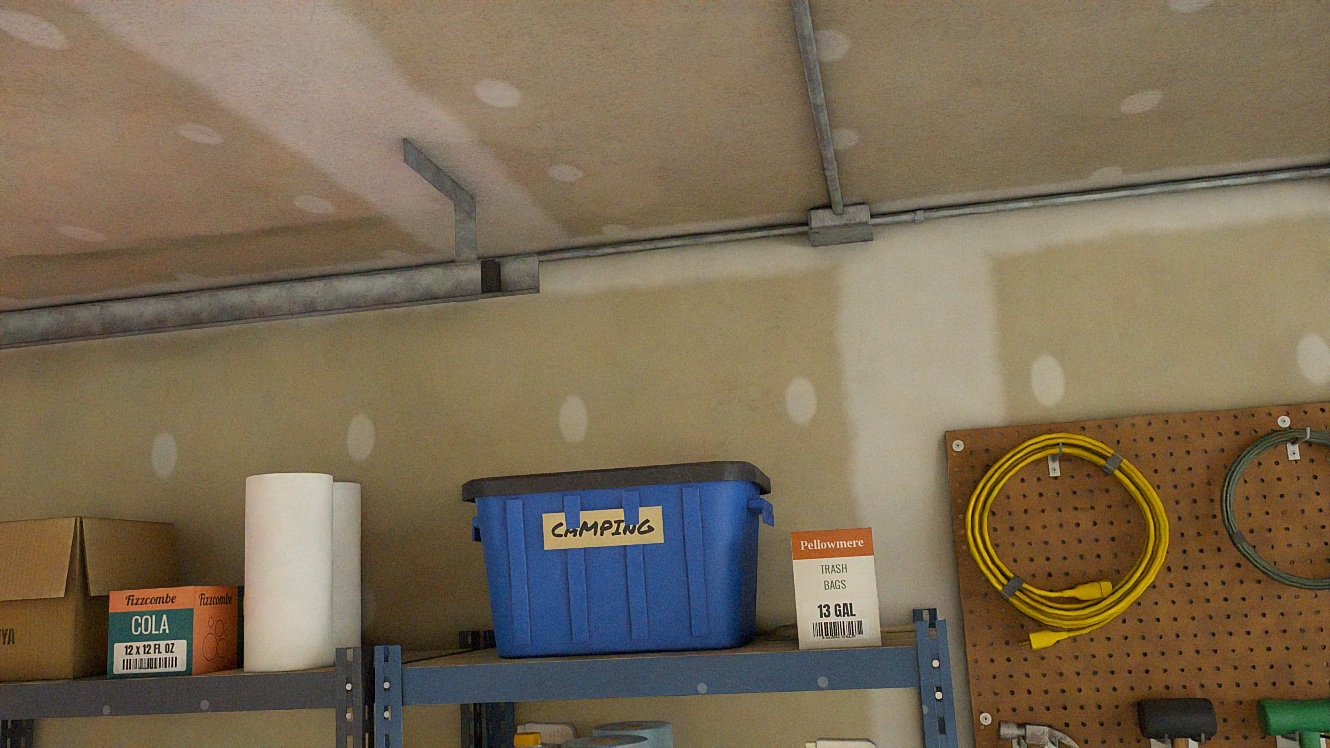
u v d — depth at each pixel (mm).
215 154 1591
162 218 1838
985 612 1859
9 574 1766
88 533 1788
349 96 1431
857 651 1463
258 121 1490
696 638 1591
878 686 1451
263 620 1657
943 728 1852
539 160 1678
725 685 1489
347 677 1588
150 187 1701
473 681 1556
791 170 1776
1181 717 1713
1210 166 1862
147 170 1635
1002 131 1664
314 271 2178
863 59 1406
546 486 1627
